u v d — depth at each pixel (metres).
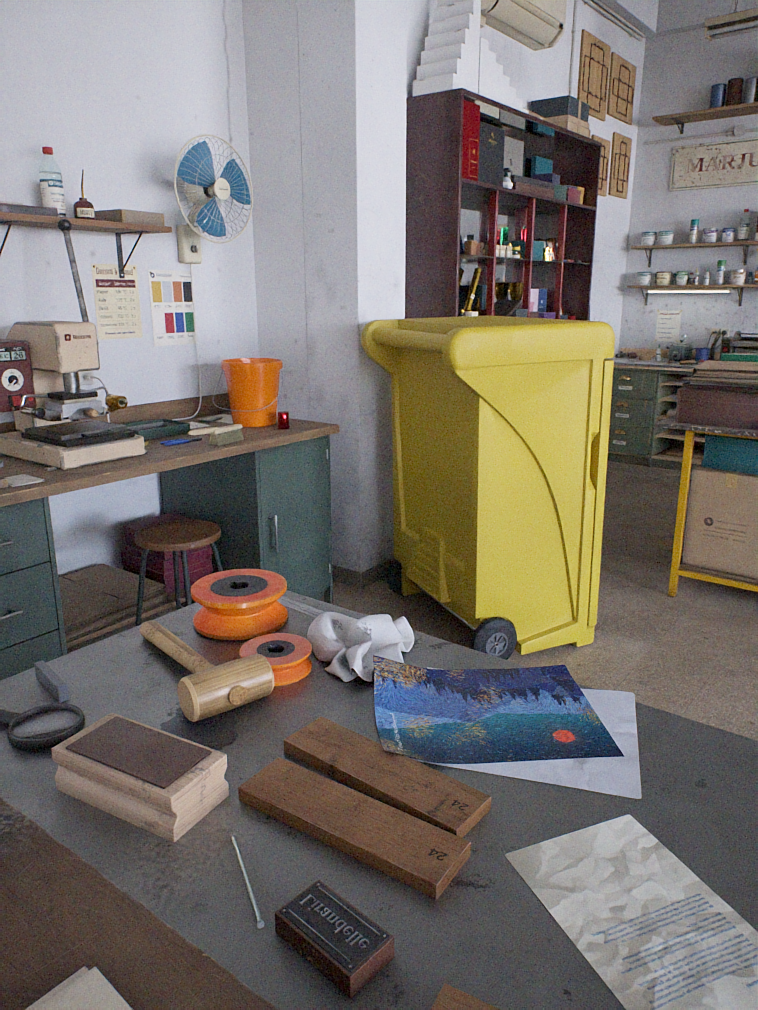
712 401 3.252
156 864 0.705
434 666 1.074
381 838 0.715
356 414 3.501
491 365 2.602
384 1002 0.570
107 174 3.007
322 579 3.453
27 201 2.777
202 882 0.684
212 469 3.166
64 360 2.491
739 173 5.987
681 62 6.084
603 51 5.577
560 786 0.815
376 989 0.580
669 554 4.210
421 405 3.121
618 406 6.304
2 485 2.239
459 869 0.697
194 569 3.168
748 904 0.662
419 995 0.576
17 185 2.740
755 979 0.588
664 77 6.179
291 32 3.264
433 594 3.120
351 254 3.323
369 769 0.817
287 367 3.700
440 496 3.069
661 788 0.813
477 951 0.613
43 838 0.596
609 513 4.984
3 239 2.730
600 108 5.694
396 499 3.428
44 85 2.762
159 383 3.356
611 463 6.431
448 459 2.965
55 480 2.329
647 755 0.870
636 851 0.722
